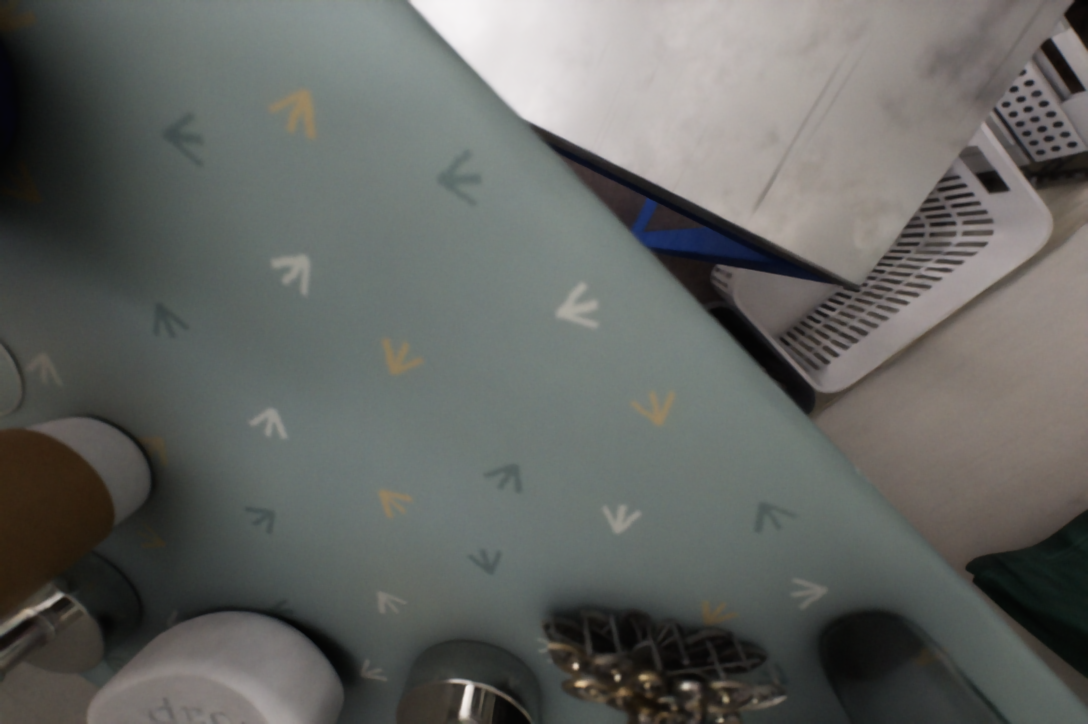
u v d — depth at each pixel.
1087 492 0.421
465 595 0.146
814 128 0.161
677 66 0.159
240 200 0.109
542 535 0.134
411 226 0.106
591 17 0.156
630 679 0.122
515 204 0.102
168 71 0.100
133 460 0.134
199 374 0.127
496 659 0.148
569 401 0.118
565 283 0.107
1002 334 0.608
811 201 0.169
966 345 0.639
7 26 0.101
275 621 0.155
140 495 0.137
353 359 0.120
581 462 0.124
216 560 0.153
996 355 0.592
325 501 0.139
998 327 0.620
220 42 0.097
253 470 0.137
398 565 0.145
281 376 0.125
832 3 0.148
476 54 0.164
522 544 0.136
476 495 0.132
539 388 0.118
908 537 0.122
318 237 0.110
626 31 0.157
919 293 0.732
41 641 0.148
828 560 0.126
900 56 0.151
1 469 0.105
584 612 0.136
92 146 0.108
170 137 0.105
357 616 0.155
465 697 0.141
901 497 0.554
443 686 0.140
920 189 0.164
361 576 0.148
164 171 0.108
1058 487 0.440
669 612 0.139
